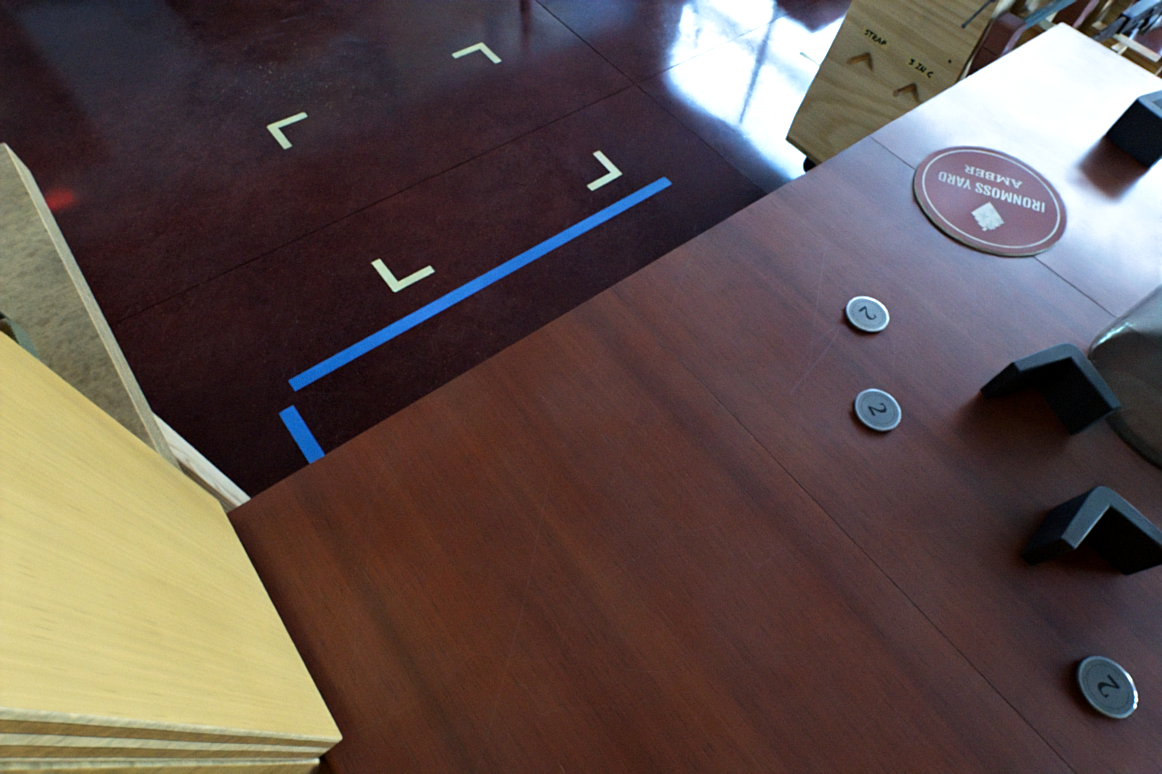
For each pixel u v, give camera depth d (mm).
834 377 357
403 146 1985
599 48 2280
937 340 373
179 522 221
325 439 1497
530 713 268
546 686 273
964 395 356
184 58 2134
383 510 306
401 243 1796
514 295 1729
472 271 1761
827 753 267
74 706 109
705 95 2184
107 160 1891
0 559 114
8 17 2191
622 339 362
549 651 280
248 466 1455
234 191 1858
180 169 1889
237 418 1511
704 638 286
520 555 300
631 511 313
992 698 280
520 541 303
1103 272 406
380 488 312
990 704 279
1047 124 476
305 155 1944
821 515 317
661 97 2167
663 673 278
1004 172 445
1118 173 453
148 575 170
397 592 289
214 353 1593
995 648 291
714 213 1917
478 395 339
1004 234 415
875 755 267
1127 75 511
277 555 294
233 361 1585
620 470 323
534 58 2233
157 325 1623
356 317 1667
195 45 2170
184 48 2159
